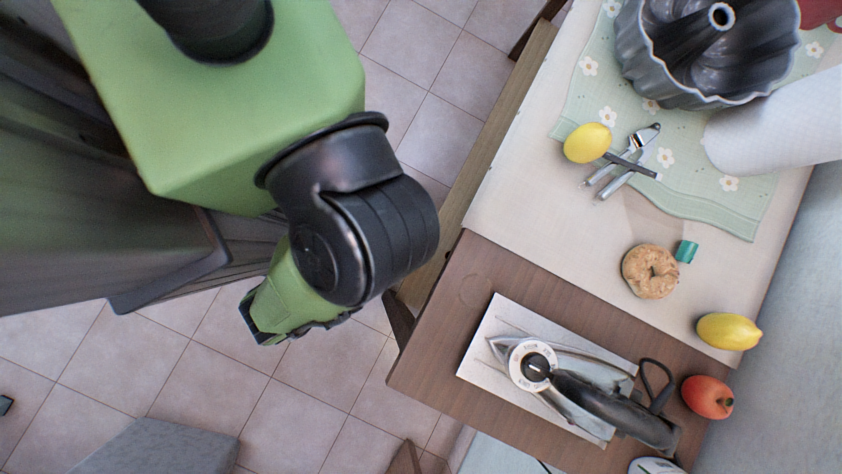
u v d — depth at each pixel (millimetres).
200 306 1235
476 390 538
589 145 502
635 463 548
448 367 536
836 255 546
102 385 1182
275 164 270
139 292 334
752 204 603
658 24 592
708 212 592
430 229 294
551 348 480
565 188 568
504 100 1141
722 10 515
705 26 514
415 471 1087
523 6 1466
